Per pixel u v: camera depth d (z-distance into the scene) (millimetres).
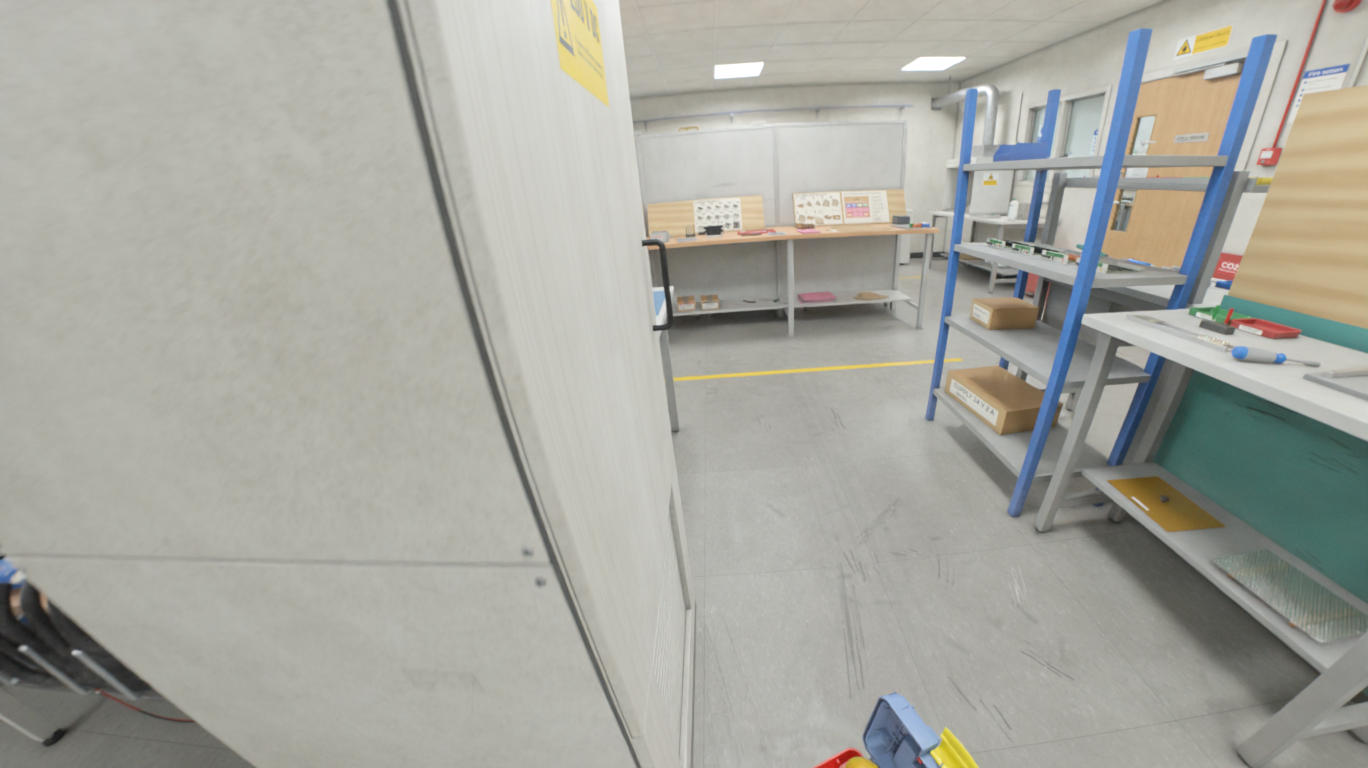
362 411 262
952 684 1027
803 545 1539
